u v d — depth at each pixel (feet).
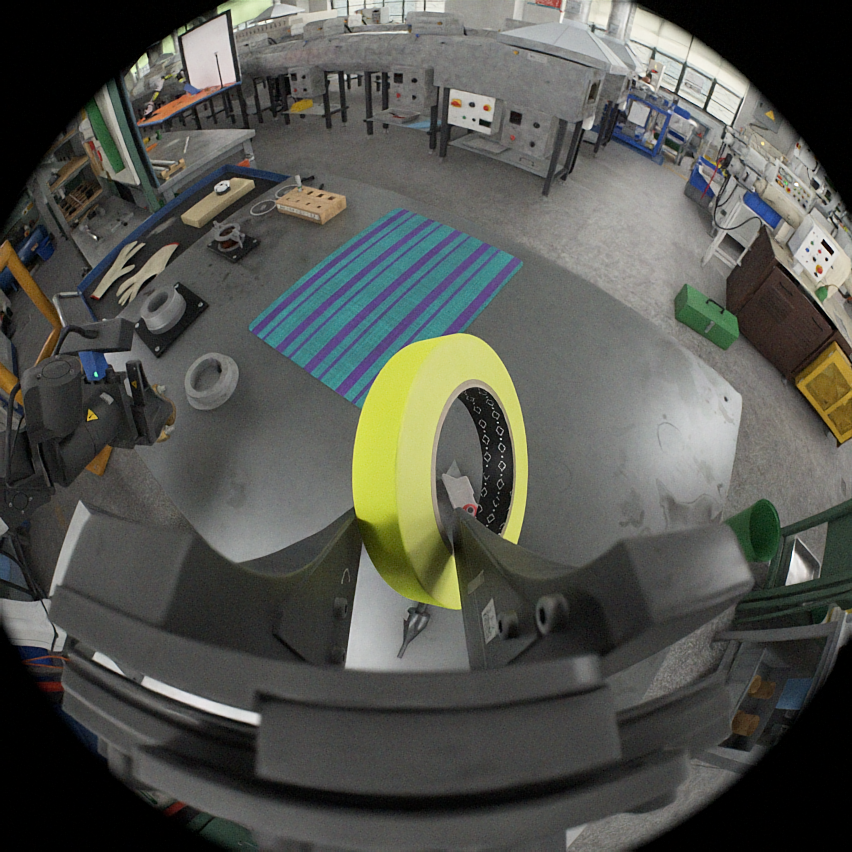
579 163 8.381
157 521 3.971
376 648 1.254
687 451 1.642
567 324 1.928
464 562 0.387
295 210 2.214
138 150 2.244
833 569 2.070
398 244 2.135
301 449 1.577
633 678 1.182
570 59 3.599
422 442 0.422
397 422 0.392
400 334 1.837
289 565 0.233
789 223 3.602
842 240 3.898
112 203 3.220
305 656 0.209
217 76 6.331
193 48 5.036
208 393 1.586
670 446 1.650
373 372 1.741
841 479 4.522
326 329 1.839
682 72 7.936
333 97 10.894
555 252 6.268
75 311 5.615
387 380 0.437
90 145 1.960
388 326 1.856
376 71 6.051
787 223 3.637
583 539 1.457
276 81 8.881
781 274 3.921
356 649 1.248
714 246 6.014
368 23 11.171
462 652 1.260
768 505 3.542
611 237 6.708
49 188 2.274
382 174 7.297
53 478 0.690
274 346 1.790
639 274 6.250
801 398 5.370
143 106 9.511
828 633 1.438
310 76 6.346
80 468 0.776
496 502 0.646
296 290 1.954
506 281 2.031
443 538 0.448
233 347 1.791
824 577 2.117
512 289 2.014
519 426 0.681
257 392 1.684
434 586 0.427
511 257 2.128
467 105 5.744
